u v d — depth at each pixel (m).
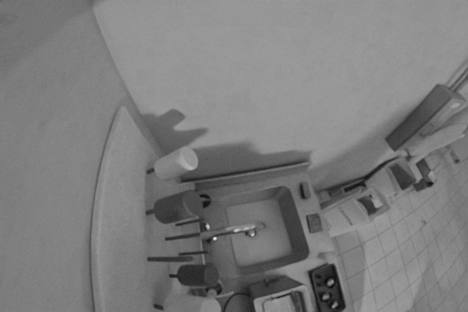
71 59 0.140
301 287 0.413
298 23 0.252
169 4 0.194
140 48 0.248
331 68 0.354
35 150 0.095
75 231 0.125
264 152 0.672
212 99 0.394
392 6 0.191
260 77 0.359
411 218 1.413
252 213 0.936
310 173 1.051
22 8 0.053
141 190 0.297
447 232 1.168
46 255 0.078
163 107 0.384
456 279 0.751
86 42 0.164
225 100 0.404
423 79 0.396
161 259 0.228
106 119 0.231
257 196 0.906
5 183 0.059
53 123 0.120
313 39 0.284
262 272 0.597
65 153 0.137
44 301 0.053
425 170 1.328
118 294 0.133
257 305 0.386
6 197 0.058
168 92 0.350
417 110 0.570
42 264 0.070
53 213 0.103
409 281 0.958
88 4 0.143
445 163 1.883
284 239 0.845
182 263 0.427
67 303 0.072
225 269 0.606
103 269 0.131
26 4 0.055
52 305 0.058
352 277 1.147
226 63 0.316
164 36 0.241
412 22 0.212
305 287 0.412
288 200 0.844
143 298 0.177
